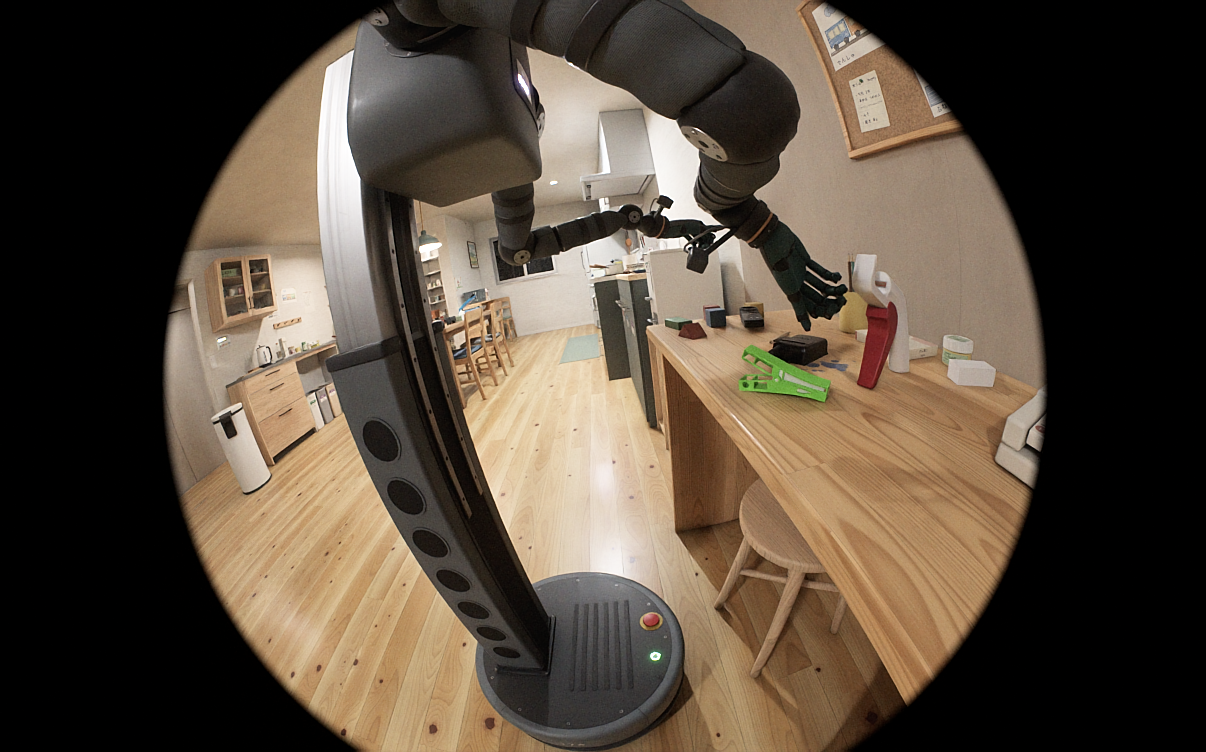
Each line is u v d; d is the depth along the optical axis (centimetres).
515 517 130.3
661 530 112.4
